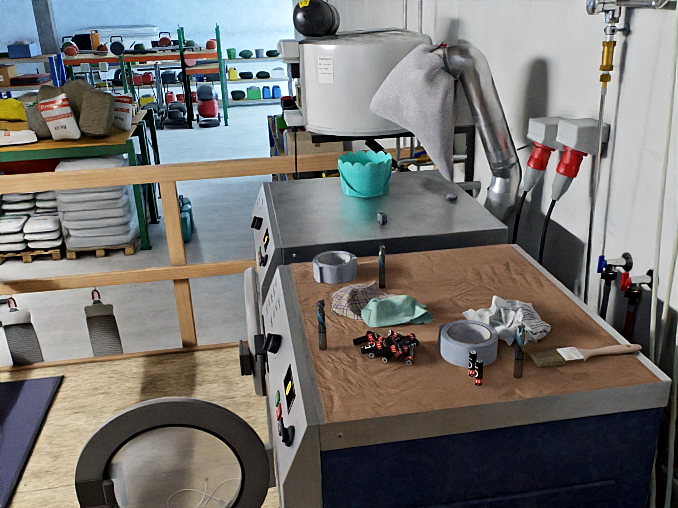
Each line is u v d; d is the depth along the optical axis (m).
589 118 1.934
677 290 1.622
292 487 1.160
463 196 2.271
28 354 3.273
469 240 1.969
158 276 3.195
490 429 1.182
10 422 2.855
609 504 1.298
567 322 1.409
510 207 2.294
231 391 3.030
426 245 1.953
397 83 2.167
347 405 1.156
